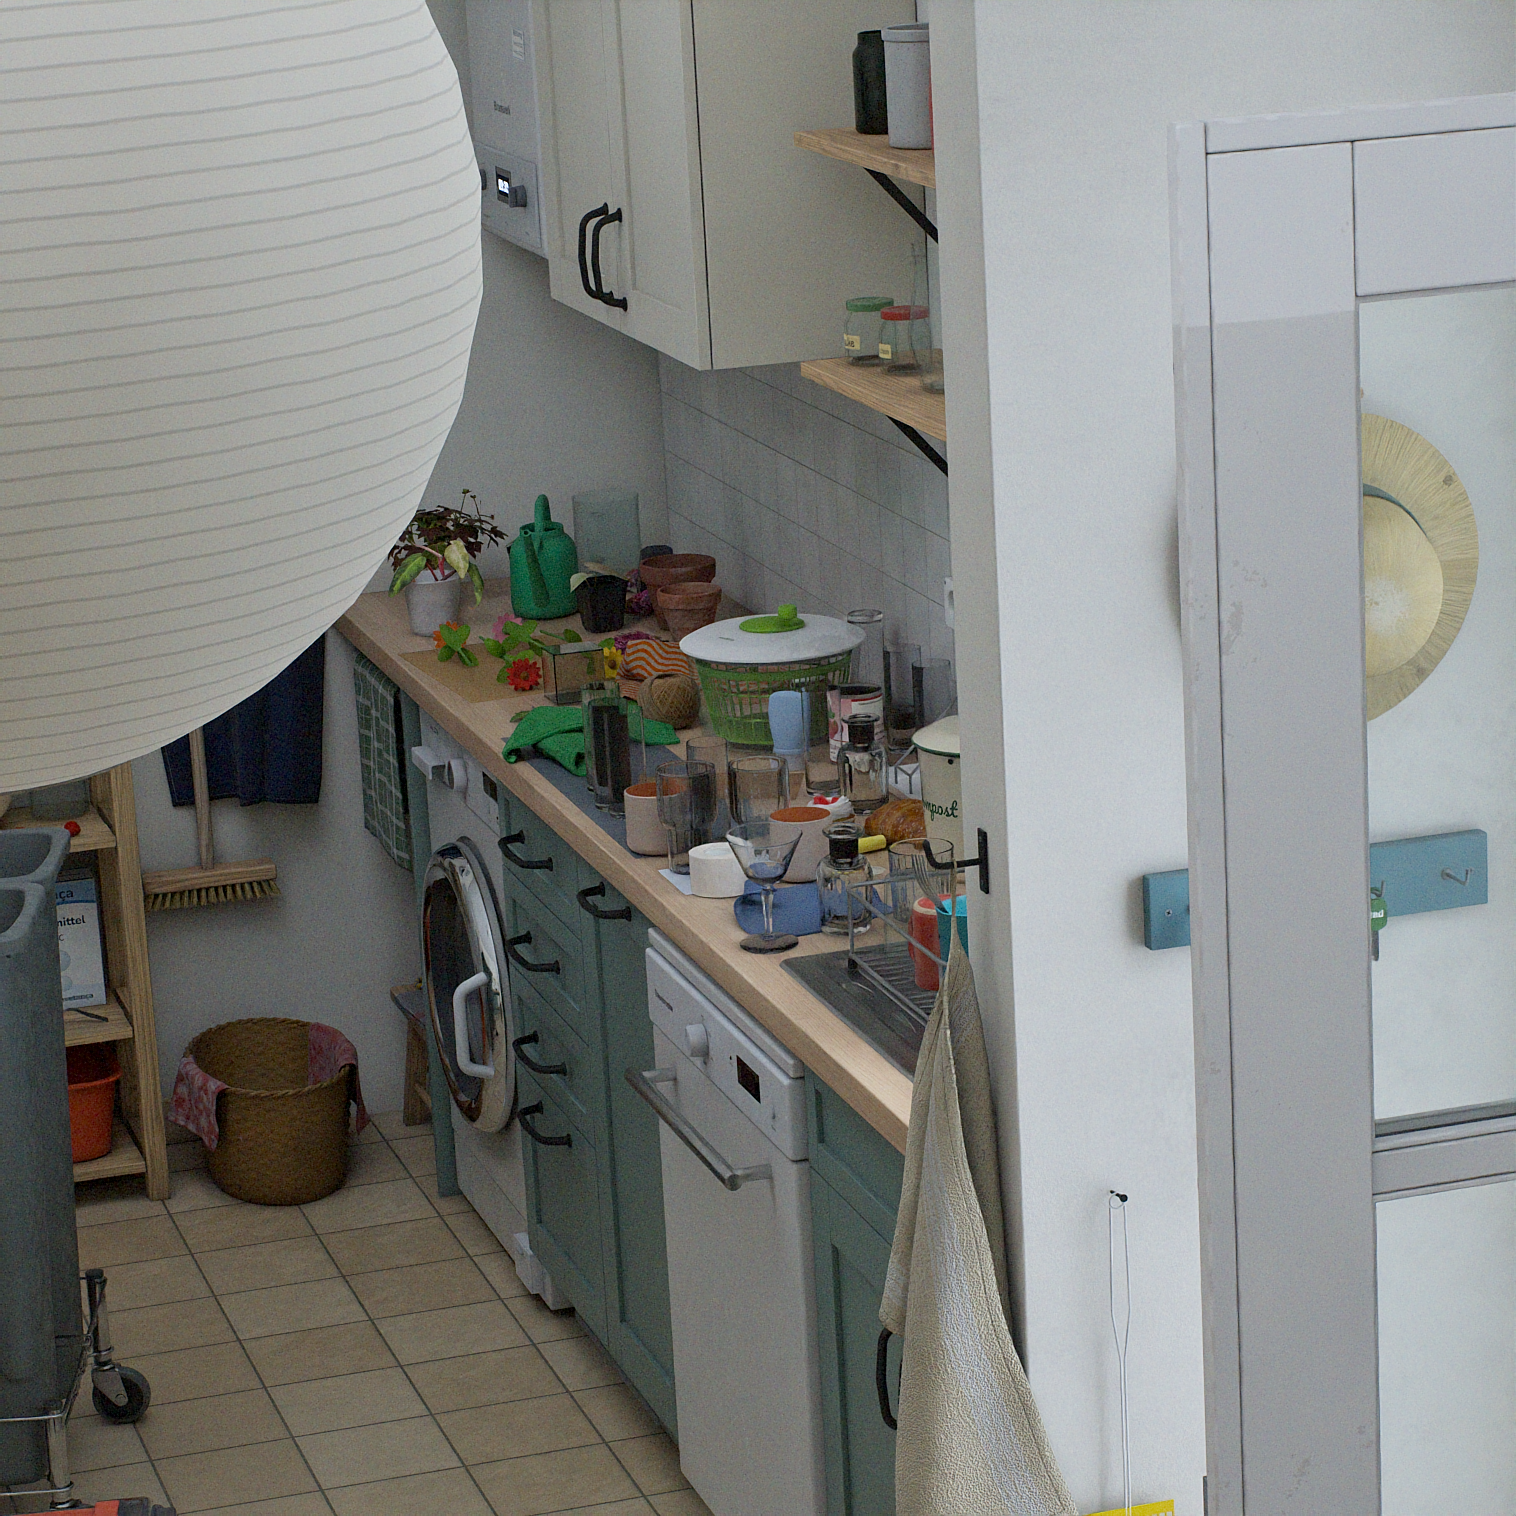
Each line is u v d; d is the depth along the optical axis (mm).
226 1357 6593
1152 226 3970
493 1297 6775
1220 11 3941
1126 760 4084
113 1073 7282
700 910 5491
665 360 7442
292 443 1488
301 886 7517
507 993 6614
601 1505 6002
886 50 5676
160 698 1537
